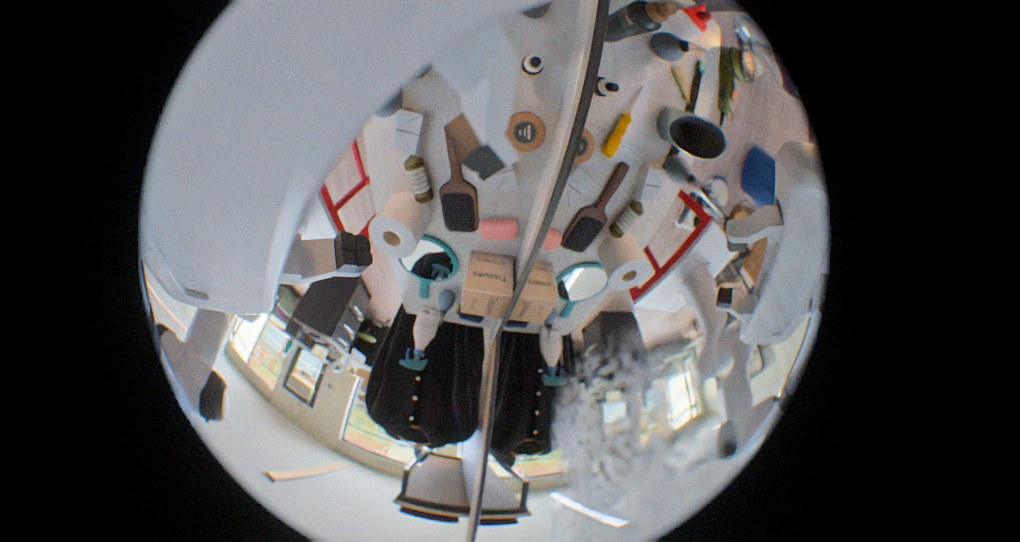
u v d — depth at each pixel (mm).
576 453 71
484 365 1082
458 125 56
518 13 184
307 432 1448
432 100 302
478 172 61
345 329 1751
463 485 493
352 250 84
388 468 1522
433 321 716
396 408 585
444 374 768
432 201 445
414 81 278
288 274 57
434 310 749
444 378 753
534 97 284
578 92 215
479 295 445
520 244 500
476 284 448
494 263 503
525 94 282
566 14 170
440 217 472
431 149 366
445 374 770
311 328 1445
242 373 1425
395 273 644
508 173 359
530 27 200
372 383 630
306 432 1436
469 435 545
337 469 903
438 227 493
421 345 646
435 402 633
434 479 514
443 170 394
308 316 1534
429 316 722
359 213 1526
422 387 691
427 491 363
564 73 246
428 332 678
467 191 407
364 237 93
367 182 1092
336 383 2460
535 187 397
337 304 1743
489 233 455
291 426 1280
